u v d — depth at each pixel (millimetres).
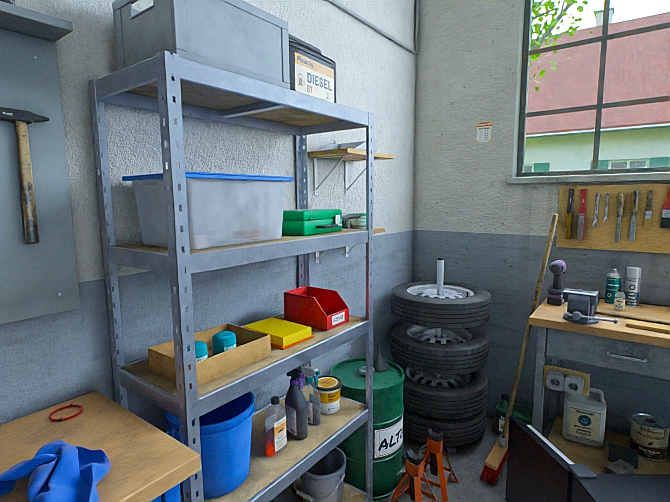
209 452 1208
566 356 1868
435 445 2019
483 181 2559
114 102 1184
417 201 2845
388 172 2545
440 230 2764
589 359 1814
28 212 1022
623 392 2234
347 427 1632
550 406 2400
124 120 1237
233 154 1574
